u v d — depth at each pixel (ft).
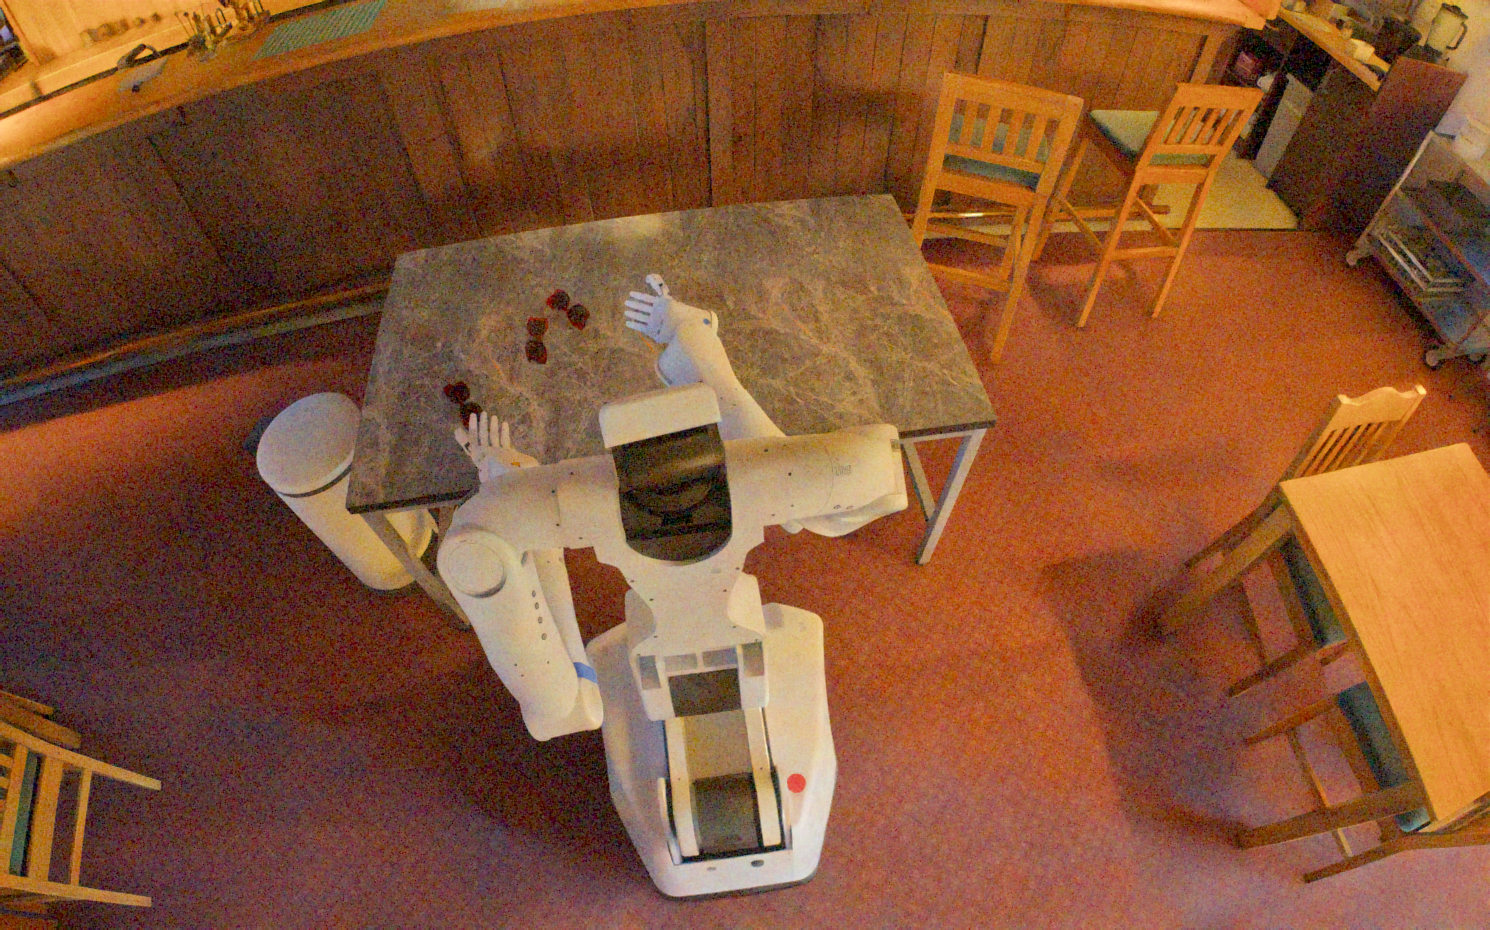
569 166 8.132
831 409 5.051
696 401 2.488
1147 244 9.955
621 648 5.249
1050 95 5.665
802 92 7.858
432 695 6.226
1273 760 5.872
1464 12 7.497
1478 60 7.562
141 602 6.577
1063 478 7.605
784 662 5.212
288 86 6.312
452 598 6.762
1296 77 10.081
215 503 7.296
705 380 3.750
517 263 5.901
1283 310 9.319
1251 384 8.463
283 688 6.174
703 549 2.793
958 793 5.842
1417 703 3.735
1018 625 6.686
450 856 5.459
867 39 7.380
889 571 6.994
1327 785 5.698
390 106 6.916
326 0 9.077
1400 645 3.964
